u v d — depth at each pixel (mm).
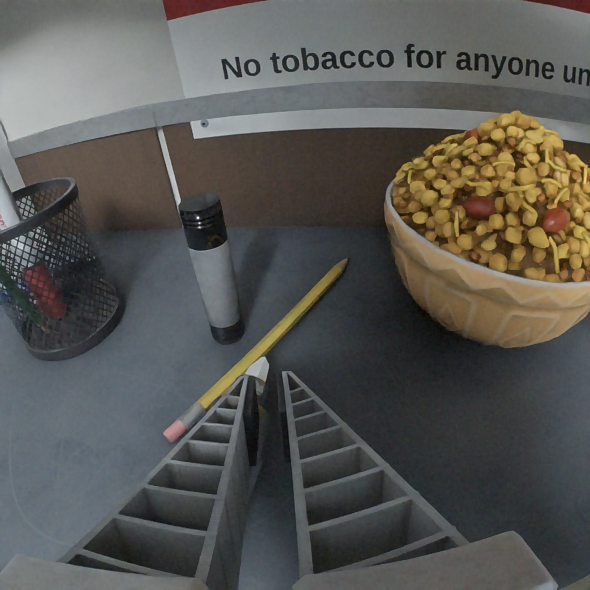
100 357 227
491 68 175
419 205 151
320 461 63
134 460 164
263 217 314
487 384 150
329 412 82
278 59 225
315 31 205
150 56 253
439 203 139
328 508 53
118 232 370
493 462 119
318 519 53
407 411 153
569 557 74
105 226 376
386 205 179
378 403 161
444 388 157
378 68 207
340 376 180
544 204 118
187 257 302
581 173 112
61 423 189
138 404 192
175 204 335
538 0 130
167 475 70
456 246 133
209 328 229
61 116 310
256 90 244
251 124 263
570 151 181
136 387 202
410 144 233
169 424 178
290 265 265
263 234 308
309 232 297
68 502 149
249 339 215
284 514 130
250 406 99
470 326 146
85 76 278
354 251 263
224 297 193
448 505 113
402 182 176
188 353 216
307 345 202
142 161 314
